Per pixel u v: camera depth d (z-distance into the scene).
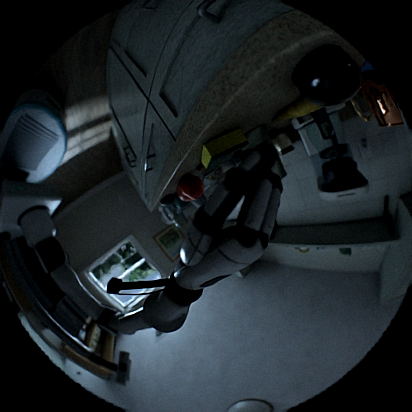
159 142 0.255
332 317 0.265
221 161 0.209
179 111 0.146
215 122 0.104
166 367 0.388
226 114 0.096
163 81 0.122
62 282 0.151
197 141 0.133
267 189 0.094
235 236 0.095
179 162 0.186
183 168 0.229
